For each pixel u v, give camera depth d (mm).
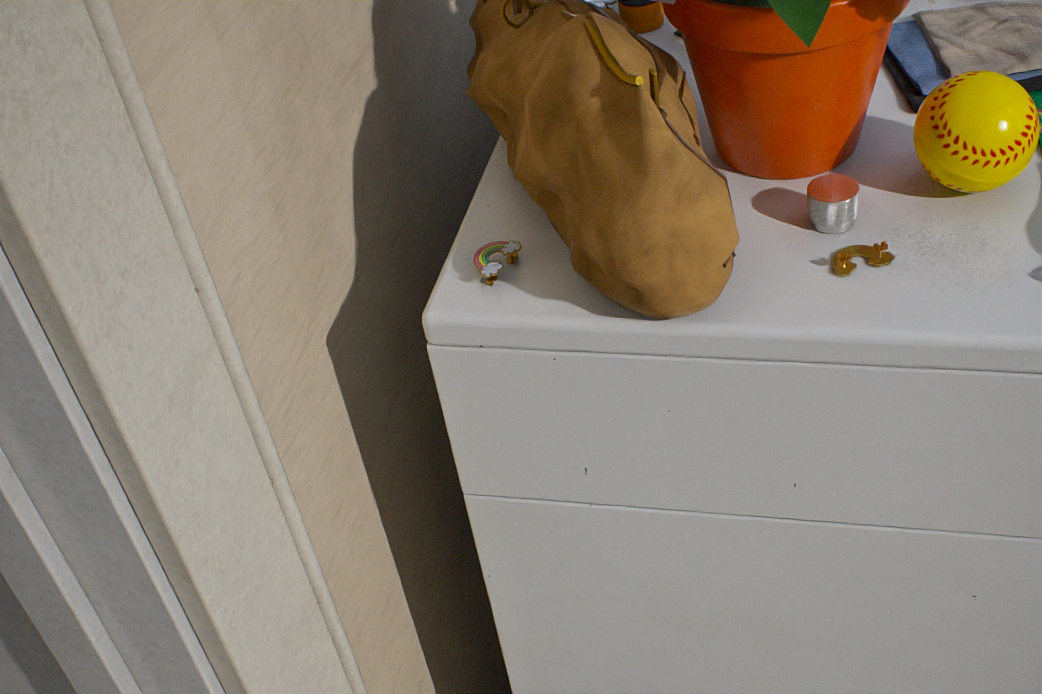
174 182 619
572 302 761
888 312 717
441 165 1076
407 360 1018
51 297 547
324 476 871
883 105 875
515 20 896
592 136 703
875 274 743
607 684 990
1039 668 863
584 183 732
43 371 569
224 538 698
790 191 815
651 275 706
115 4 608
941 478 766
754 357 734
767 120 786
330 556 887
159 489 630
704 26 745
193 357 656
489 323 763
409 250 1011
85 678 723
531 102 740
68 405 585
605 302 757
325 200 851
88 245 564
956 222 769
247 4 734
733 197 819
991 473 754
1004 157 743
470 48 1137
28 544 643
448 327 771
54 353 573
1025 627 839
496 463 846
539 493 856
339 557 903
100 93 567
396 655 1026
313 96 826
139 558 653
